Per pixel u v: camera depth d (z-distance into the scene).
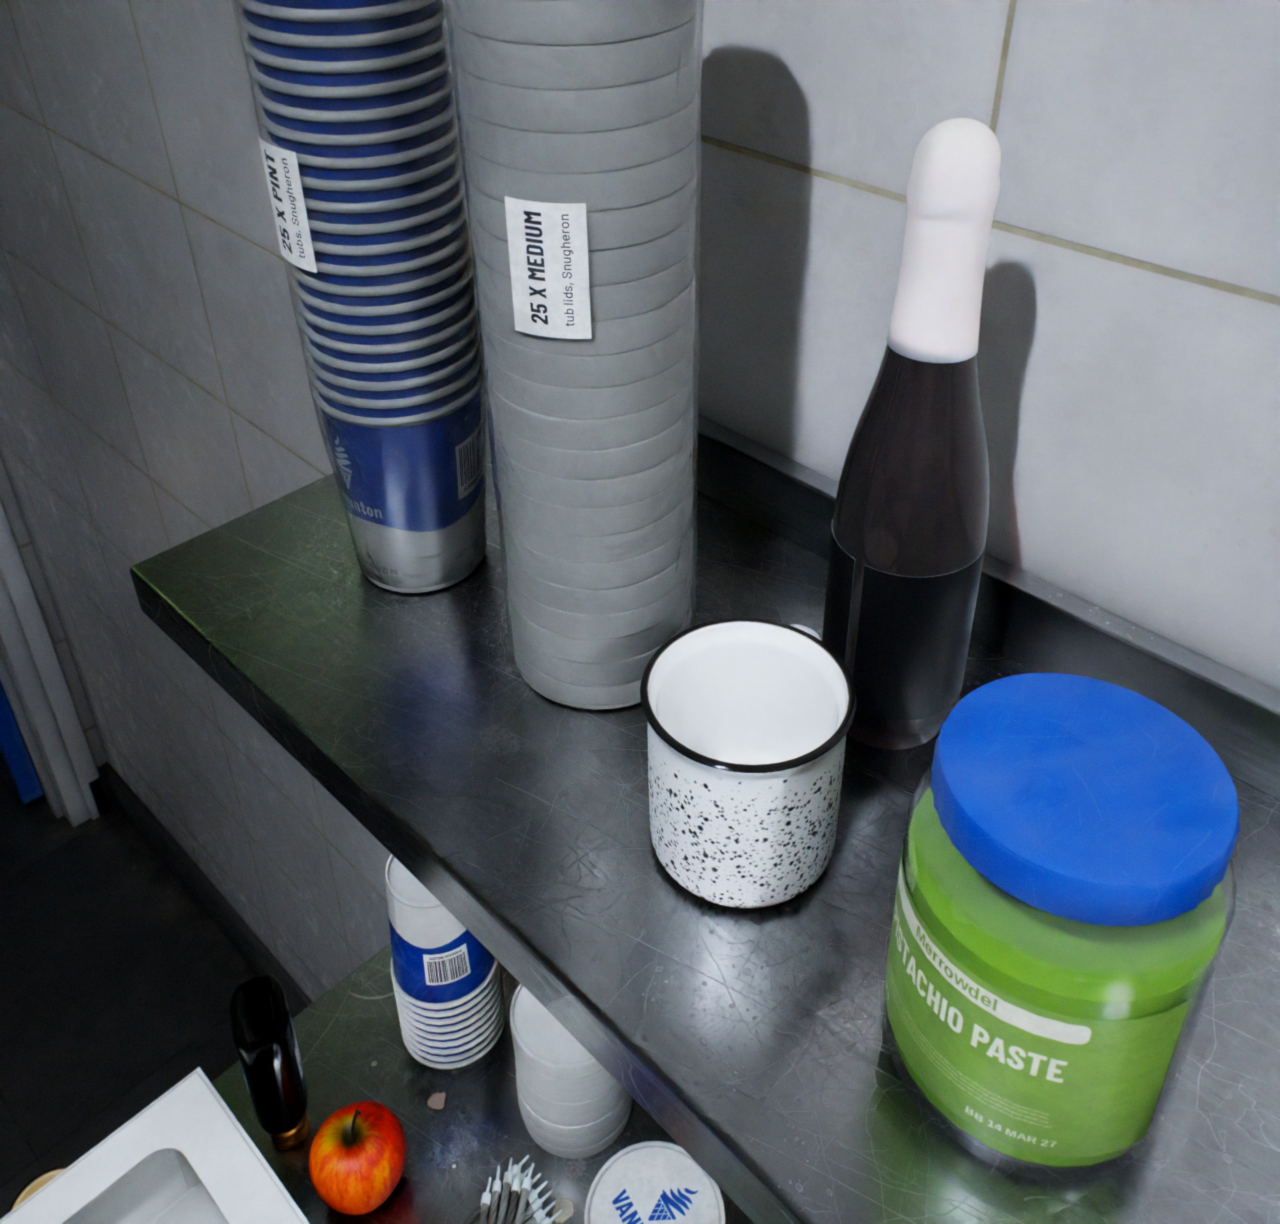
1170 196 0.505
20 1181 1.990
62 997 2.246
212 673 0.680
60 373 1.725
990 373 0.597
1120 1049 0.383
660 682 0.514
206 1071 2.118
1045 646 0.615
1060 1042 0.383
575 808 0.560
